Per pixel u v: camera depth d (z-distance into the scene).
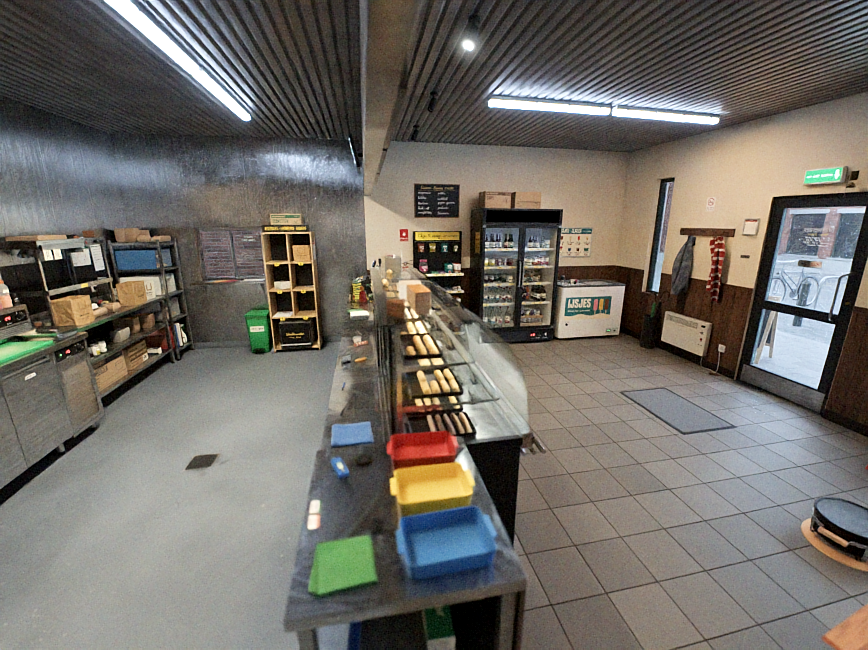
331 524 1.118
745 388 4.158
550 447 3.068
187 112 3.848
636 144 5.396
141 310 4.795
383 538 1.069
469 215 5.751
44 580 1.848
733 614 1.707
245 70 2.798
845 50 2.351
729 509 2.367
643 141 5.161
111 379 3.765
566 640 1.615
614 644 1.595
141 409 3.659
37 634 1.590
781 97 3.260
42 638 1.575
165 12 1.989
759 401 3.843
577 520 2.299
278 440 3.156
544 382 4.341
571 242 6.166
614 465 2.830
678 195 5.066
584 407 3.743
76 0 1.848
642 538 2.156
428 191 5.532
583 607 1.760
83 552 2.025
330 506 1.191
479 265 5.405
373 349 2.857
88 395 3.136
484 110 3.844
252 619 1.698
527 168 5.735
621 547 2.097
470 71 2.849
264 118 4.095
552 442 3.139
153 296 4.608
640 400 3.875
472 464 1.406
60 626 1.630
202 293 5.309
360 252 5.584
